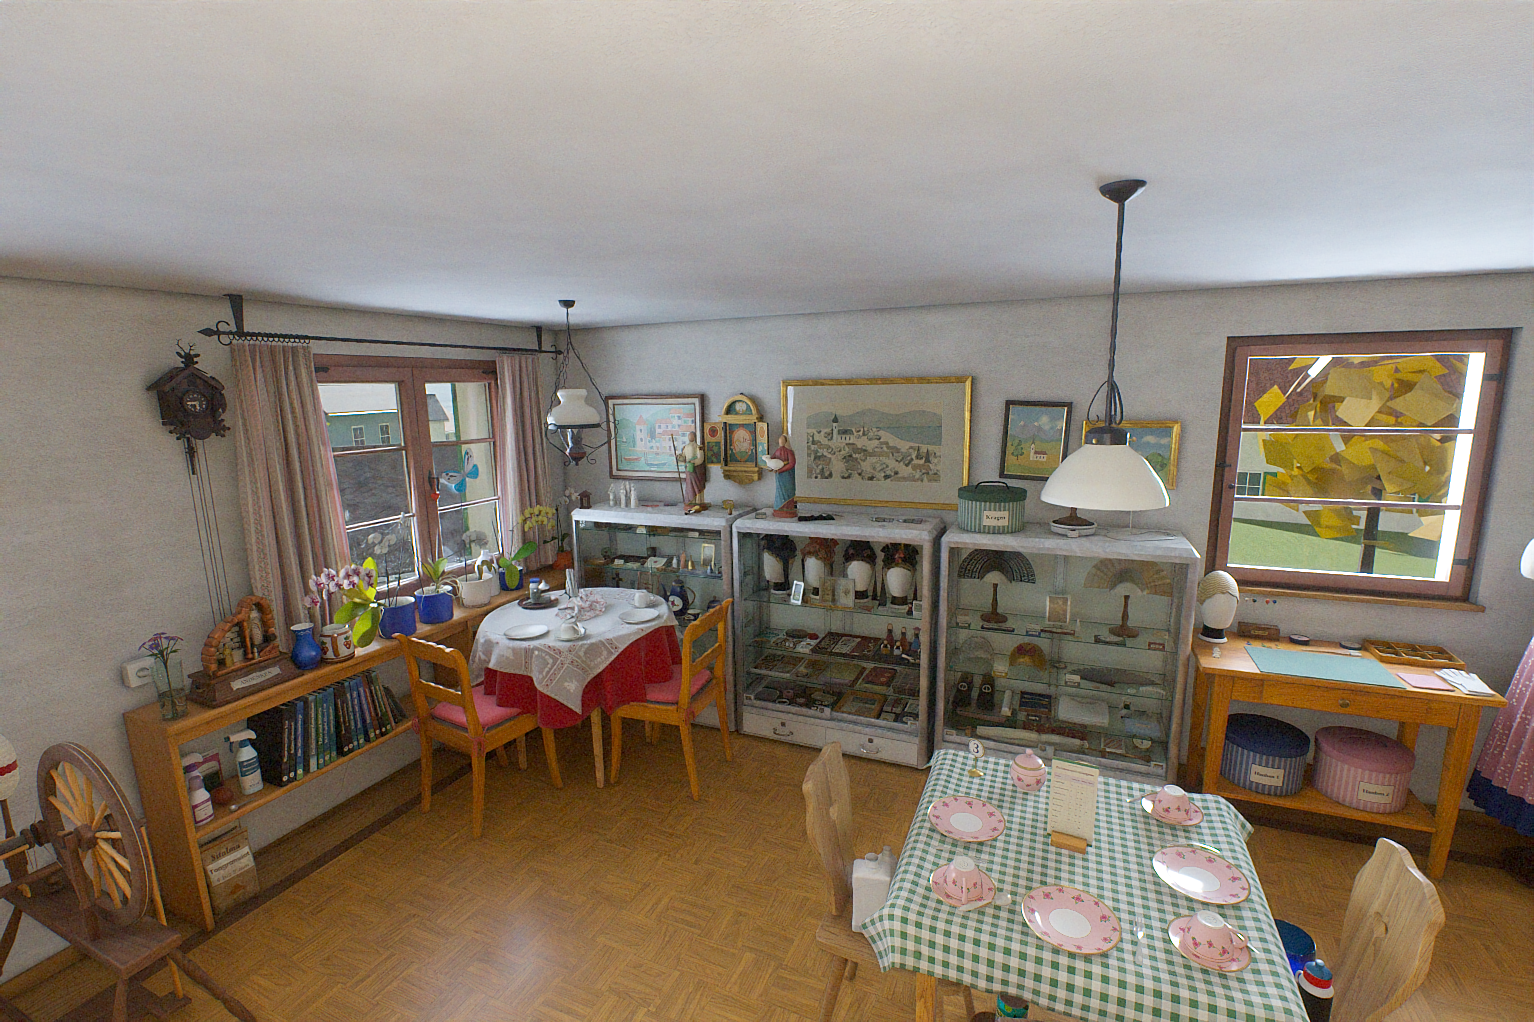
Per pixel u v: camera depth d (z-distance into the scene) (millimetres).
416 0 685
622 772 3424
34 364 2114
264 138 1035
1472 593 2756
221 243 1714
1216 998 1233
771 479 3891
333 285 2404
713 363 3910
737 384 3873
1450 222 1703
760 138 1095
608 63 832
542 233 1711
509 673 3049
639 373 4118
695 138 1089
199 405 2452
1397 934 1370
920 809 1848
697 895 2571
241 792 2604
